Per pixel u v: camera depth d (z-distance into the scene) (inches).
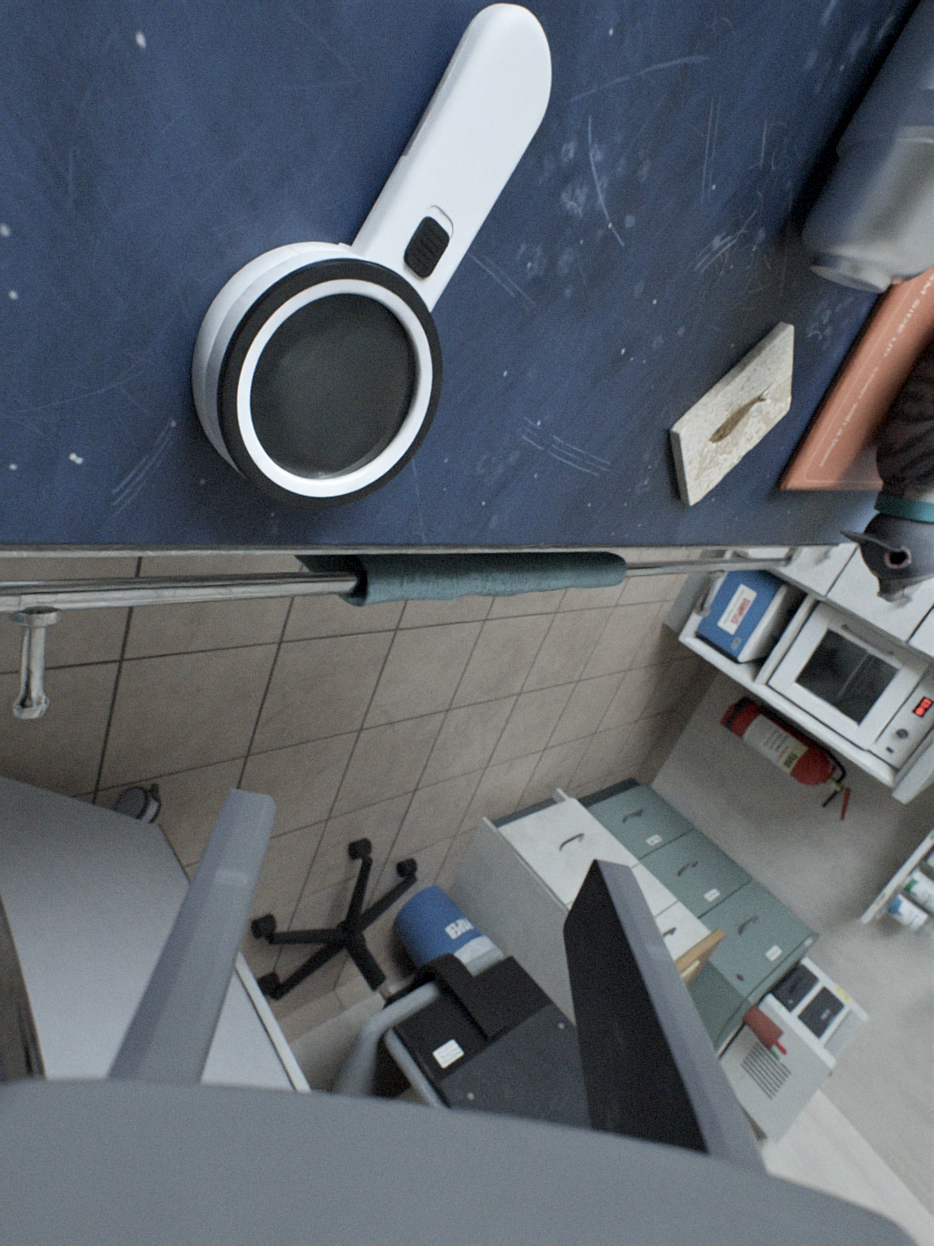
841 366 26.57
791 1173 102.22
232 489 13.49
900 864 103.57
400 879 93.99
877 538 30.09
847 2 17.13
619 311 17.59
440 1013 67.78
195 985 3.69
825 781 105.18
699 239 18.05
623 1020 4.75
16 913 36.73
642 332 18.56
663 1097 4.16
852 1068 110.59
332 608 59.78
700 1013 99.24
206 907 4.16
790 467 28.00
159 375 11.61
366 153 11.83
